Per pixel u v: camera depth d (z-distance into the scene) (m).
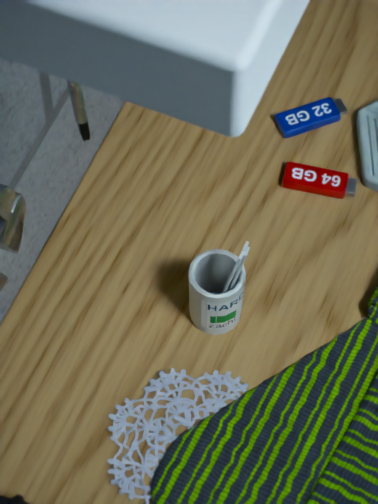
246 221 0.894
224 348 0.848
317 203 0.902
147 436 0.816
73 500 0.797
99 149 0.922
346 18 0.981
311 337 0.852
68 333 0.852
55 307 0.861
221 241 0.886
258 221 0.894
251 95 0.192
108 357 0.844
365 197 0.904
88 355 0.844
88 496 0.798
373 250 0.884
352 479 0.799
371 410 0.820
